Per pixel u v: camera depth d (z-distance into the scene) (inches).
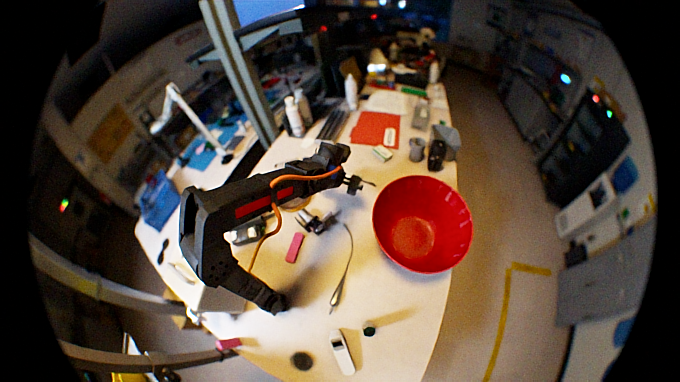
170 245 24.42
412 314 17.22
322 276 20.66
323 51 44.64
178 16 50.06
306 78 44.78
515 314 34.08
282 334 17.18
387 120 34.39
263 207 10.27
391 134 31.96
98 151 31.36
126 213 78.17
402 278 19.56
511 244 46.77
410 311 17.44
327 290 19.75
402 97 39.25
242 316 18.33
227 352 14.71
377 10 34.28
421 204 22.18
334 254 21.95
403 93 40.38
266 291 14.01
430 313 16.92
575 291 20.79
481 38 98.90
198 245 6.44
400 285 19.17
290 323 17.89
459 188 61.15
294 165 13.63
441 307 17.04
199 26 58.88
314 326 17.61
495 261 45.28
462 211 17.61
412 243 21.39
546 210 49.68
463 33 105.58
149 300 13.41
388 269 20.32
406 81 41.92
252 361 15.11
